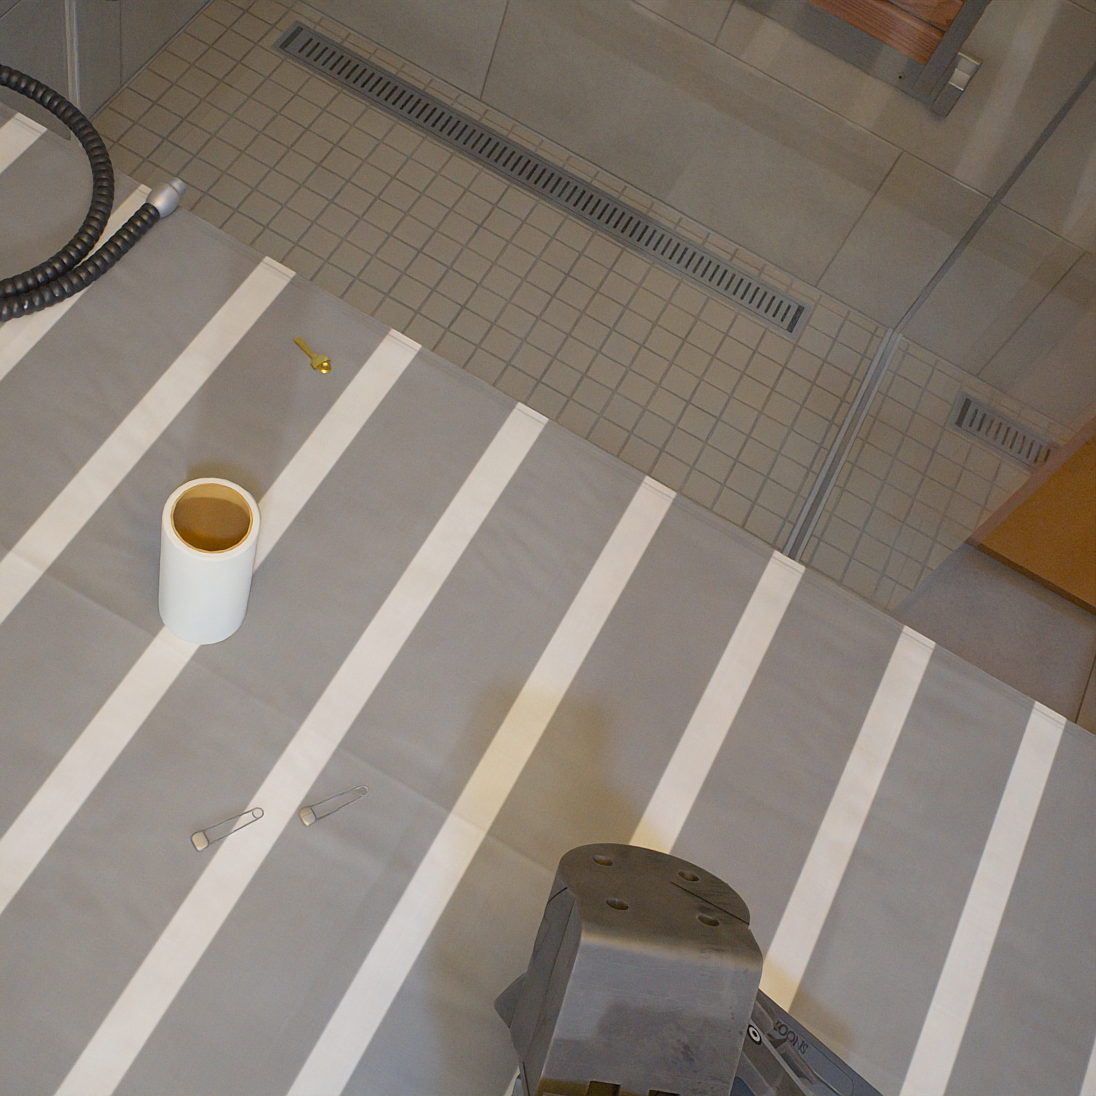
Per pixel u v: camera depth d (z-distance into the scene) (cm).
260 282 91.9
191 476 84.4
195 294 90.4
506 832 78.8
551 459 90.8
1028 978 81.9
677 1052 42.0
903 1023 78.9
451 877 76.9
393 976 73.8
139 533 82.0
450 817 78.4
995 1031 79.9
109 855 73.3
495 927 76.2
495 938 75.9
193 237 92.4
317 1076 70.7
